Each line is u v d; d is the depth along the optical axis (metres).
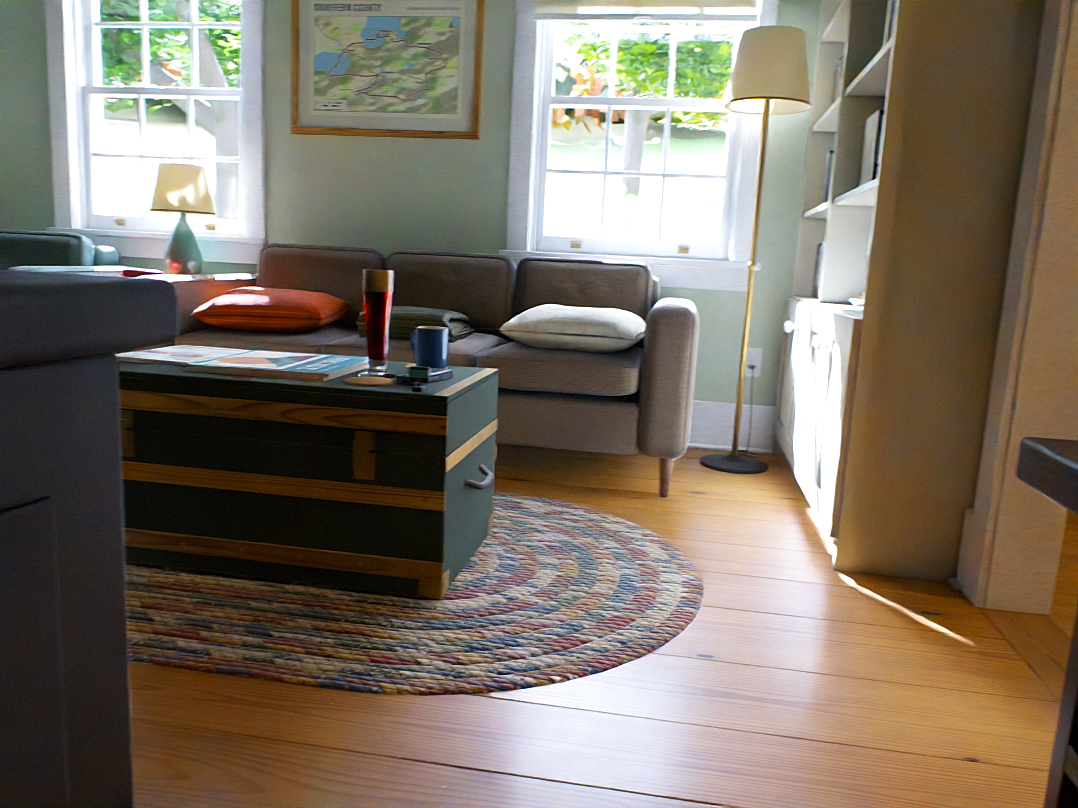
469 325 3.103
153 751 1.181
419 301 3.119
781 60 2.749
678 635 1.646
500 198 3.382
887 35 2.164
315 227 3.527
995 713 1.408
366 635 1.565
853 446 2.001
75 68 3.615
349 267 3.167
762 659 1.562
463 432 1.794
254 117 3.475
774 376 3.319
